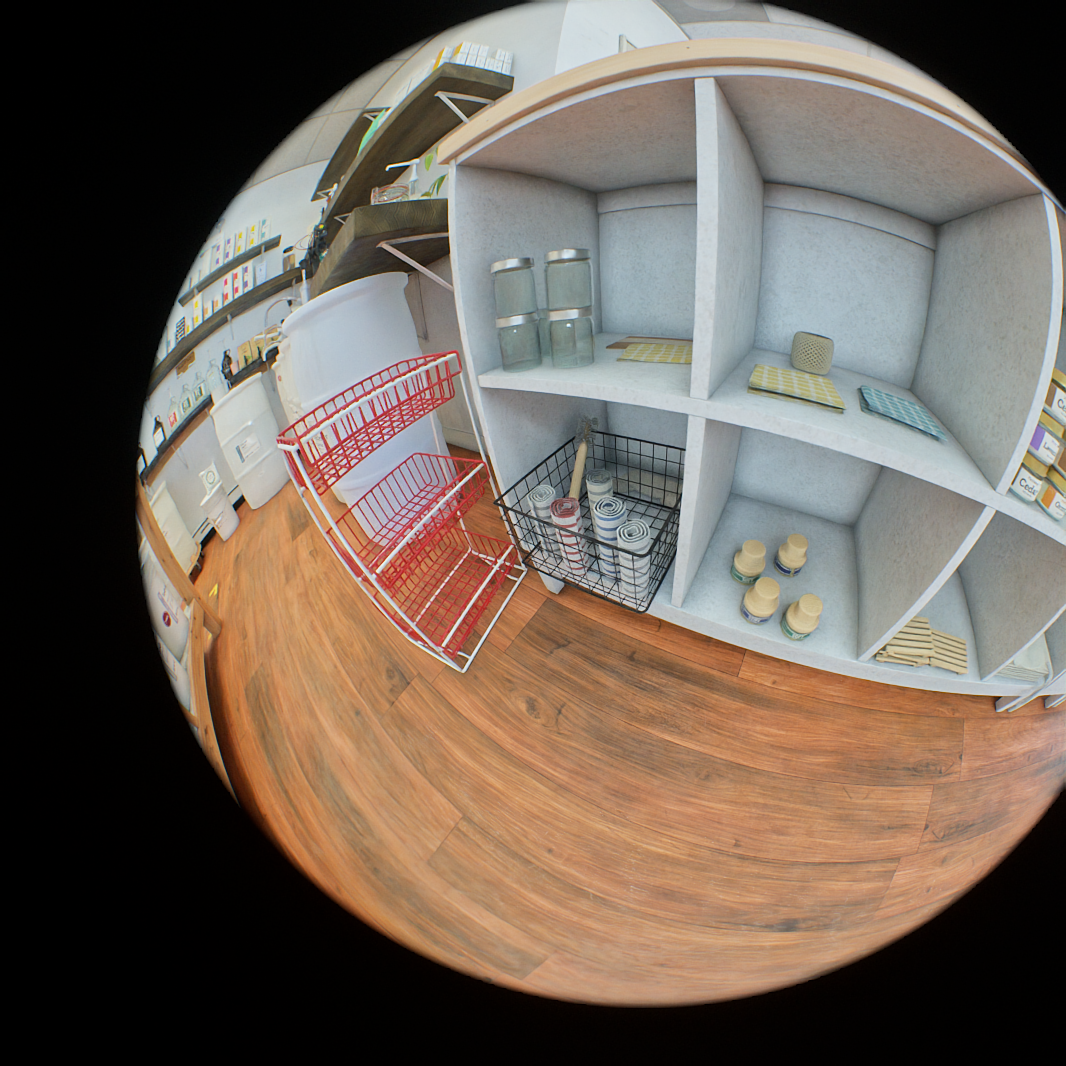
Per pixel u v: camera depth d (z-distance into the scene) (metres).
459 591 0.766
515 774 0.414
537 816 0.348
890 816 0.252
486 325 0.401
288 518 0.961
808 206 0.339
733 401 0.302
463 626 0.680
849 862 0.197
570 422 0.691
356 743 0.352
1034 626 0.200
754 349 0.548
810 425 0.265
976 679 0.304
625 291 0.604
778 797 0.371
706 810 0.371
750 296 0.406
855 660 0.418
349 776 0.271
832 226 0.348
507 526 0.731
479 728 0.481
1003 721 0.275
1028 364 0.115
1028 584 0.253
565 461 0.716
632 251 0.539
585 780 0.423
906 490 0.424
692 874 0.257
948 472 0.211
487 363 0.432
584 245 0.514
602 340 0.590
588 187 0.420
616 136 0.216
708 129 0.130
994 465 0.189
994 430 0.190
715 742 0.486
